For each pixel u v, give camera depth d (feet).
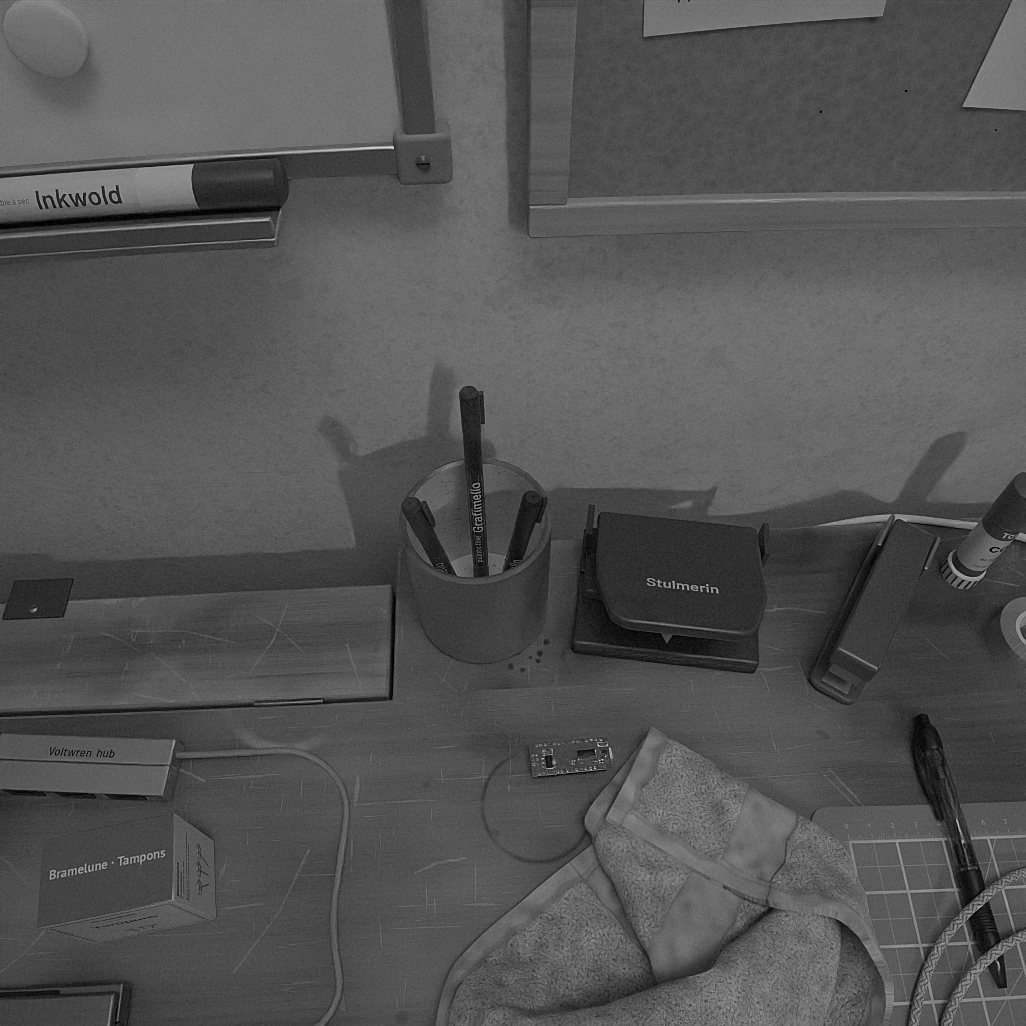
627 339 1.325
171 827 1.167
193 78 0.895
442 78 0.949
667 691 1.495
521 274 1.202
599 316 1.280
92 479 1.541
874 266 1.223
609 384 1.412
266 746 1.434
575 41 0.881
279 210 0.961
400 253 1.157
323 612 1.592
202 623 1.577
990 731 1.442
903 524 1.571
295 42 0.871
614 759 1.420
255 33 0.860
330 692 1.495
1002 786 1.382
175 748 1.391
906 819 1.343
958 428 1.571
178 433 1.447
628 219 1.064
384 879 1.302
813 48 0.899
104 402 1.368
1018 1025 1.155
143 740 1.394
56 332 1.232
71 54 0.835
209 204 0.938
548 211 1.047
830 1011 1.127
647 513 1.757
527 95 0.945
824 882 1.183
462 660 1.517
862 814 1.349
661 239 1.163
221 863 1.315
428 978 1.216
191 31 0.852
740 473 1.654
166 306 1.206
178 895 1.127
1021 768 1.400
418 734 1.448
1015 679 1.502
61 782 1.348
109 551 1.754
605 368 1.378
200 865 1.244
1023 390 1.486
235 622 1.578
